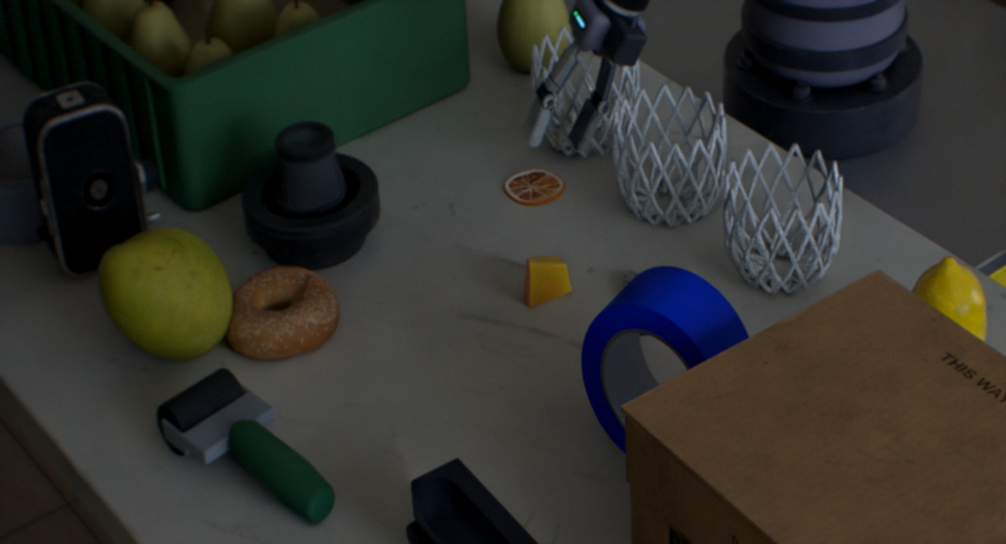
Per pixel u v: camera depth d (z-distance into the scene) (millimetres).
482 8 1851
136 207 1511
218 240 1550
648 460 1151
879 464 1111
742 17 1894
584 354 1303
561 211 1572
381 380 1402
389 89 1666
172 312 1370
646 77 1740
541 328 1448
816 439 1130
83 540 2615
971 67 2003
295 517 1289
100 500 1311
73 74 1668
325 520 1286
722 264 1508
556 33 1719
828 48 1833
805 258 1505
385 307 1473
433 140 1663
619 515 1283
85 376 1414
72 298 1491
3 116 1711
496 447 1341
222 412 1333
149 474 1326
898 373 1177
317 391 1394
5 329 1462
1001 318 1445
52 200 1468
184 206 1580
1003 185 1826
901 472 1105
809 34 1829
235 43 1697
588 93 1720
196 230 1562
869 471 1106
